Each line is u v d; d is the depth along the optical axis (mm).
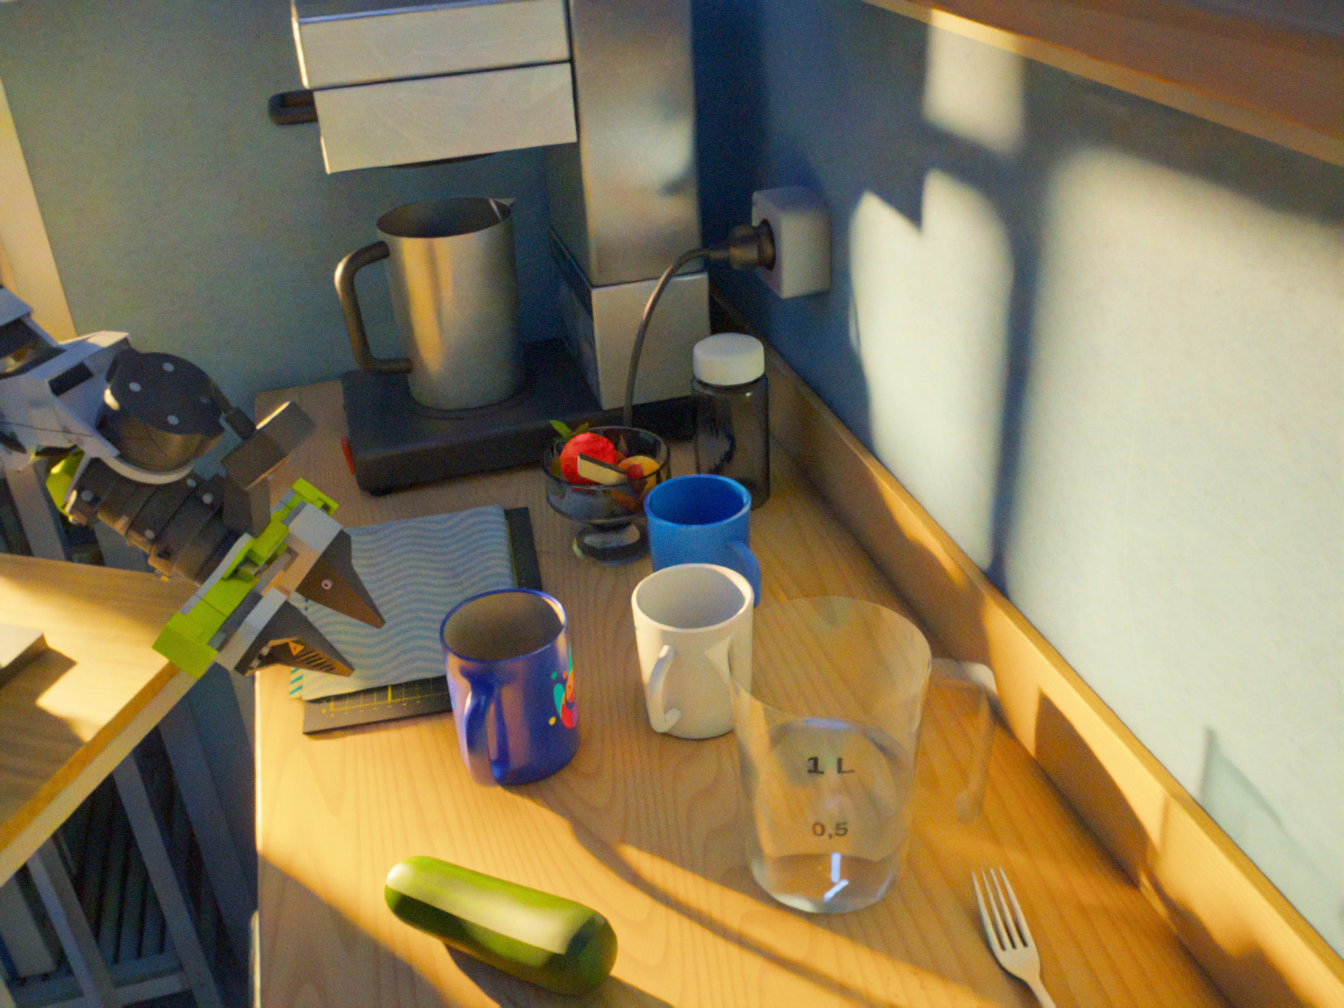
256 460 737
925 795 798
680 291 1150
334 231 1333
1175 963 677
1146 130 608
